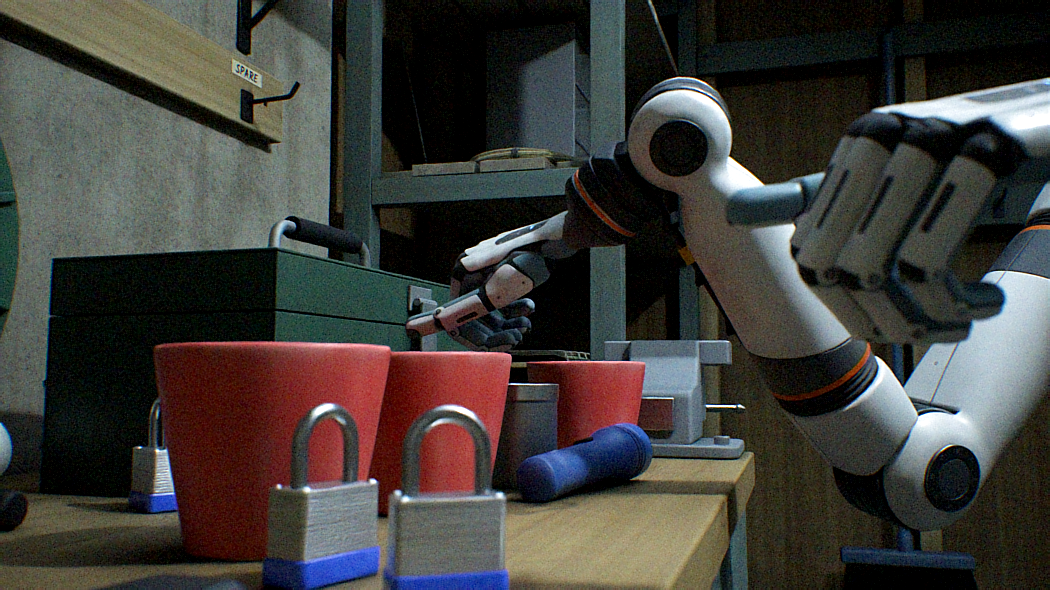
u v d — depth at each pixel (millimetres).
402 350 768
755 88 2357
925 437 659
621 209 613
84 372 655
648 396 960
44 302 831
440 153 1867
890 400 646
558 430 799
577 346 2420
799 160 2311
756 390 2288
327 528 360
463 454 542
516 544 448
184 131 1024
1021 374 687
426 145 1877
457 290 656
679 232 661
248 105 1101
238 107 1086
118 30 900
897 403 649
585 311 2423
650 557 418
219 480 406
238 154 1120
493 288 637
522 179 1319
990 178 279
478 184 1336
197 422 407
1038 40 2108
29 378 813
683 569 407
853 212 317
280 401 404
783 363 636
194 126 1041
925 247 287
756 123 2348
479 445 342
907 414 652
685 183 593
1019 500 2115
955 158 287
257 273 615
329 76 1342
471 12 1615
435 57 1889
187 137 1028
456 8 1599
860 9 2306
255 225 1150
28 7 796
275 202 1195
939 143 293
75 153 870
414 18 1644
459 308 641
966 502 667
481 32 1716
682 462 898
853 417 642
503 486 676
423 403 530
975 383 688
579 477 626
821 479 2230
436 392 531
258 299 612
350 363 420
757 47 2275
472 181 1339
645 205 608
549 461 598
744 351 2304
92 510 572
